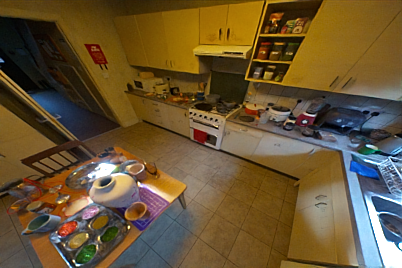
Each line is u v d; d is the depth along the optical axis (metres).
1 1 1.209
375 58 0.901
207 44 1.413
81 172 1.044
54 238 0.682
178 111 2.041
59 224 0.727
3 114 1.185
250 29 1.135
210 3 1.389
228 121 1.650
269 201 1.552
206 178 1.799
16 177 1.461
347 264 0.620
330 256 0.718
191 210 1.441
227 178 1.809
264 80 1.390
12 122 1.247
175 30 1.470
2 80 0.938
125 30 1.822
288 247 1.196
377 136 1.297
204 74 1.983
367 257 0.557
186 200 1.533
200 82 2.077
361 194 0.804
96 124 2.912
